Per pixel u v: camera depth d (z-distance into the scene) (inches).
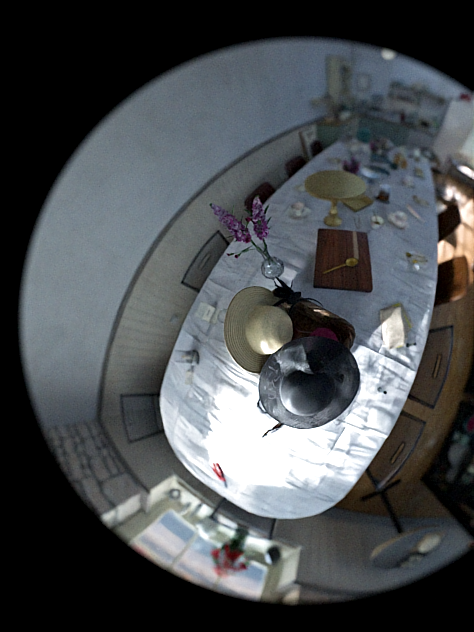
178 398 29.14
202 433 26.75
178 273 47.86
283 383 19.27
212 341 31.43
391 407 24.93
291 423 20.98
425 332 27.42
